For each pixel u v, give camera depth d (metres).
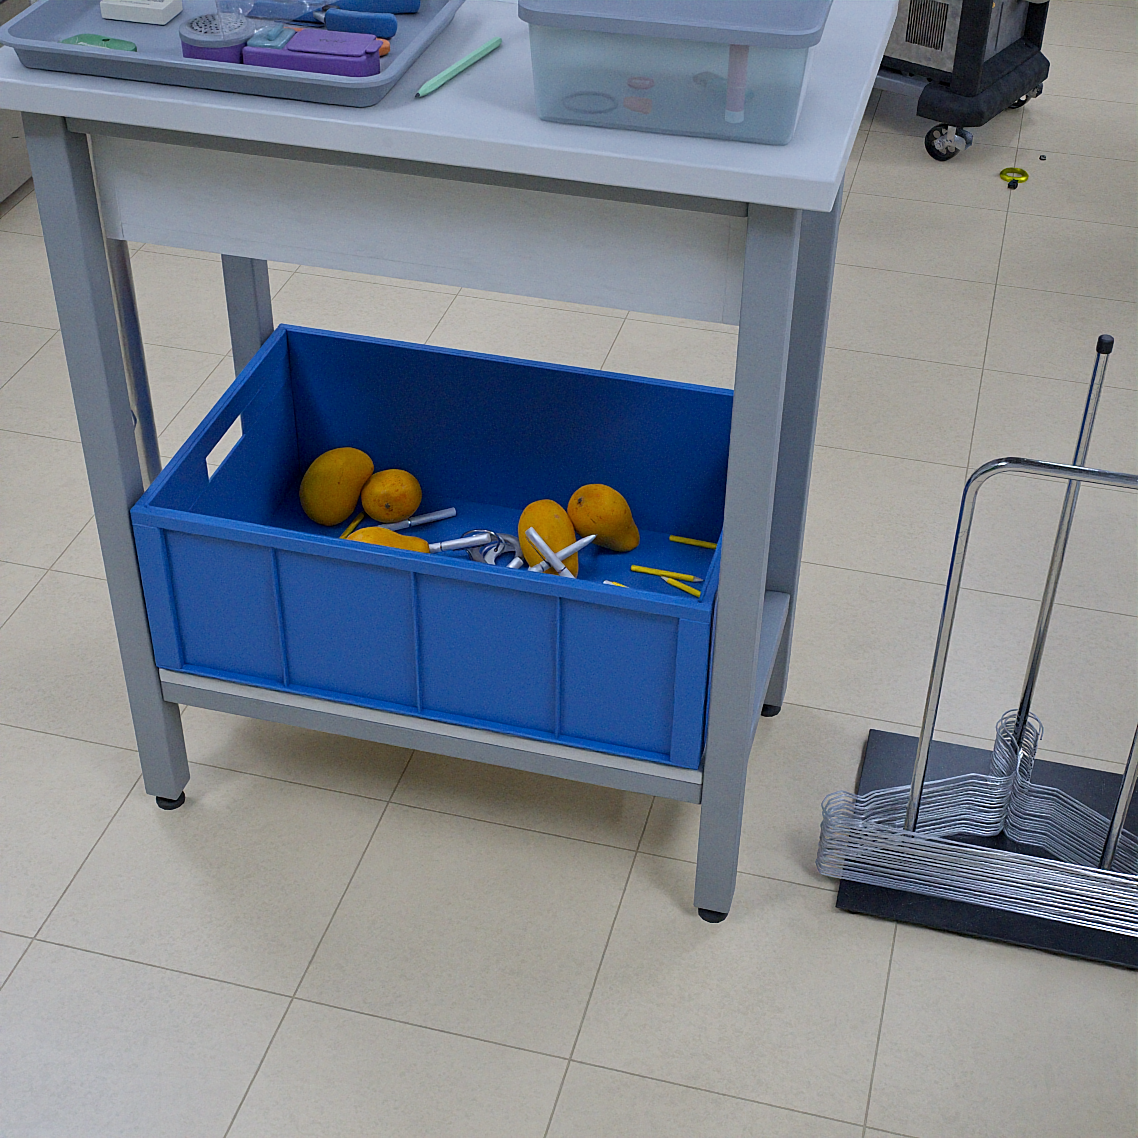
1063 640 2.353
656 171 1.409
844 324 3.017
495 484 2.156
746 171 1.390
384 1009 1.856
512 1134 1.738
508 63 1.557
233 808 2.087
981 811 2.076
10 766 2.138
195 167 1.599
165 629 1.894
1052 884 1.986
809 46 1.361
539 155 1.427
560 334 2.979
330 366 2.115
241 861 2.020
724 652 1.720
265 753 2.162
